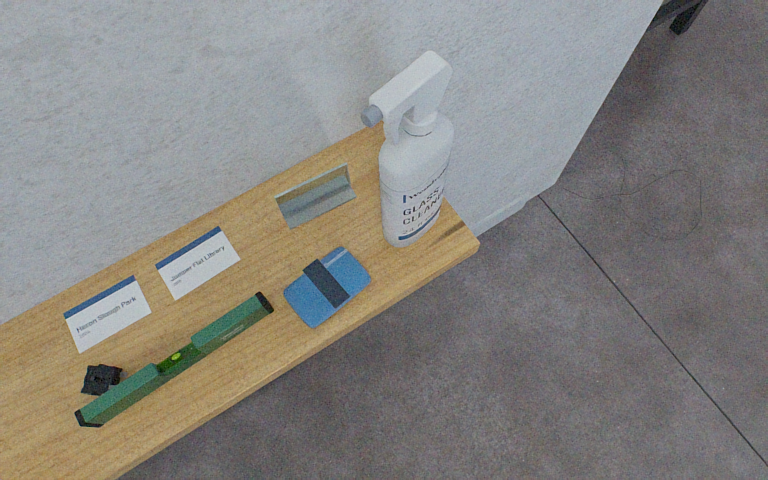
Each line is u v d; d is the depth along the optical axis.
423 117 0.436
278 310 0.622
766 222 1.570
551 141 1.256
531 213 1.582
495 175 1.223
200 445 1.325
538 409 1.359
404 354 1.416
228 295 0.629
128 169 0.531
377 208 0.675
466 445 1.325
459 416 1.353
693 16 1.768
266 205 0.677
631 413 1.355
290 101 0.590
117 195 0.553
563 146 1.347
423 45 0.648
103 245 0.607
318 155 0.706
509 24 0.721
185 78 0.479
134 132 0.496
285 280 0.637
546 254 1.530
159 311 0.622
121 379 0.590
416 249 0.653
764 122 1.713
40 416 0.575
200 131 0.547
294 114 0.614
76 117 0.446
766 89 1.766
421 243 0.656
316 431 1.339
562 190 1.613
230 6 0.444
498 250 1.535
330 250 0.652
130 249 0.644
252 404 1.365
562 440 1.329
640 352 1.417
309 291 0.607
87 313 0.620
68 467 0.554
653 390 1.377
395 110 0.388
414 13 0.588
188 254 0.650
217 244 0.655
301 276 0.617
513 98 0.929
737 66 1.805
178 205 0.628
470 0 0.627
